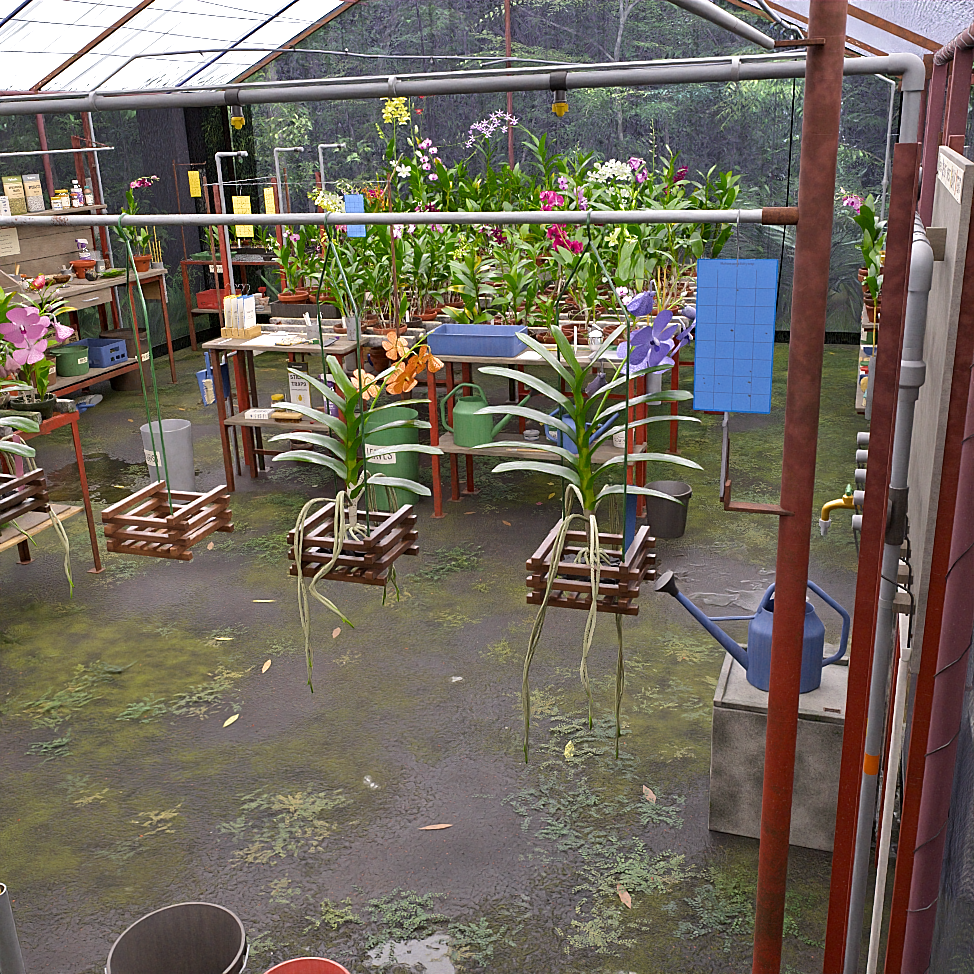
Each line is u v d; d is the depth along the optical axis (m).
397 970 2.406
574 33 8.413
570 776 3.086
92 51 7.352
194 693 3.621
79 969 2.445
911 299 1.629
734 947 2.434
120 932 2.553
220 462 6.117
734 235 8.505
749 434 6.251
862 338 6.363
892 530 1.751
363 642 3.931
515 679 3.631
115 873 2.757
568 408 1.494
